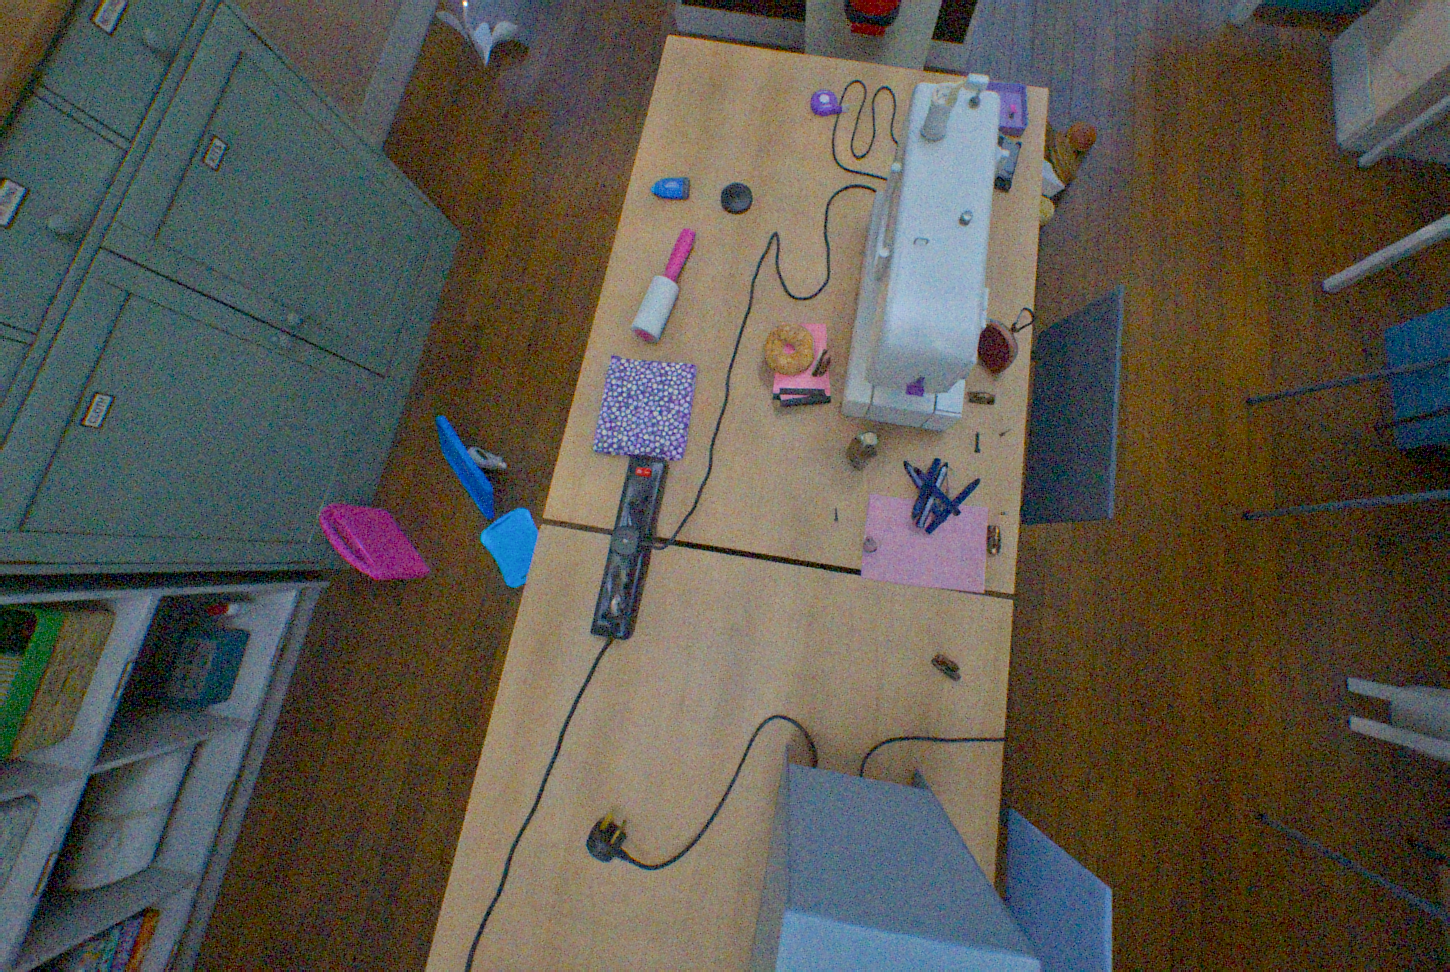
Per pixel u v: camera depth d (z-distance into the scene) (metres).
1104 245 1.720
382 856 1.328
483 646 1.436
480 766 0.705
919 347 0.545
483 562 1.483
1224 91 1.854
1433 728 1.327
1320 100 1.852
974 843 0.694
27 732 0.940
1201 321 1.667
